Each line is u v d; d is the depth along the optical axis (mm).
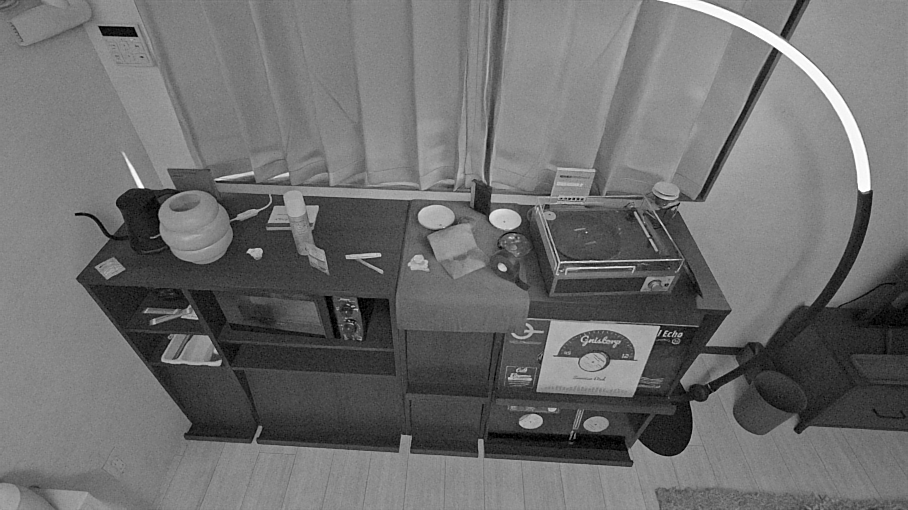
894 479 1727
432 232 1414
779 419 1731
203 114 1423
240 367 1548
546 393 1485
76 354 1285
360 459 1768
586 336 1344
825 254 1678
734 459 1778
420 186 1518
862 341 1687
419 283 1254
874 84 1247
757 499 1668
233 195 1549
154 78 1355
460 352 1428
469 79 1284
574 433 1733
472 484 1704
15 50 1070
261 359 1572
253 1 1165
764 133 1364
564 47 1212
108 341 1404
